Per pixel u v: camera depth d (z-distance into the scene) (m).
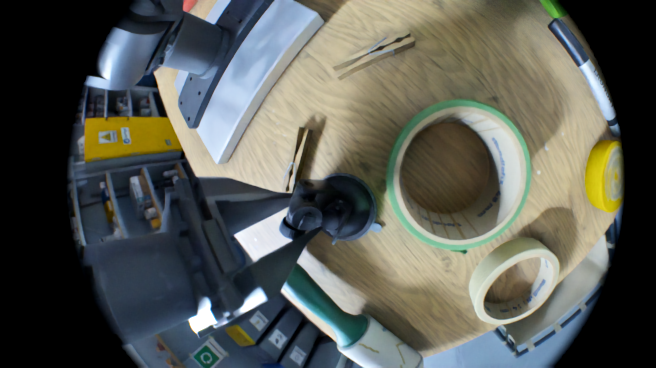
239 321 1.068
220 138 0.182
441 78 0.124
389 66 0.134
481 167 0.126
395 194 0.105
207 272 0.067
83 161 0.638
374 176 0.155
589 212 0.088
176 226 0.070
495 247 0.131
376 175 0.155
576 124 0.086
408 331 0.173
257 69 0.152
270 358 0.970
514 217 0.084
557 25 0.061
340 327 0.154
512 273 0.127
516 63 0.099
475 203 0.128
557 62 0.081
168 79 0.243
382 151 0.150
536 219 0.114
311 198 0.136
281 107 0.171
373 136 0.150
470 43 0.109
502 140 0.090
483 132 0.107
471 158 0.128
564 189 0.100
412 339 0.174
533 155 0.108
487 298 0.138
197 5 0.194
